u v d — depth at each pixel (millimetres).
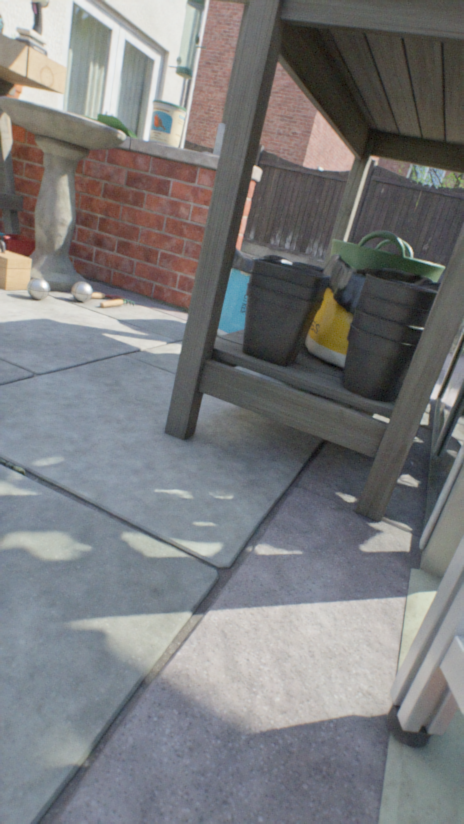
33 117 1580
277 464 925
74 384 1051
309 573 648
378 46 889
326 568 666
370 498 809
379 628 583
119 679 442
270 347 891
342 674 507
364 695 489
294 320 857
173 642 500
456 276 682
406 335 778
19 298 1617
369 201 7720
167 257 2077
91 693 424
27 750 370
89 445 822
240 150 753
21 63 1817
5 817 329
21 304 1554
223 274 829
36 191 2253
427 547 716
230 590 583
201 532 673
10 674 422
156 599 541
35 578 528
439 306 699
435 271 1275
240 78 728
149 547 619
